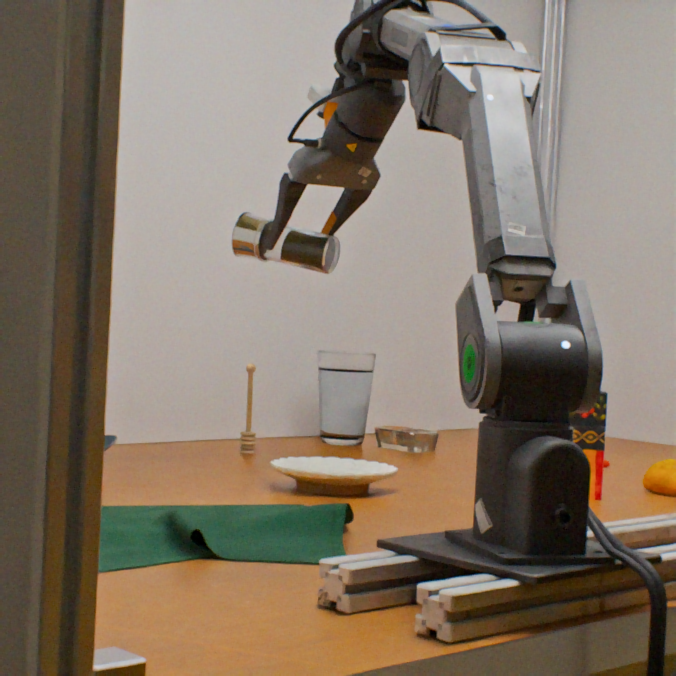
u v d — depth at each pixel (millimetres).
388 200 2035
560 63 2248
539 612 867
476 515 933
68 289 603
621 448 2013
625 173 2166
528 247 956
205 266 1808
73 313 606
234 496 1348
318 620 854
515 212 971
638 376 2142
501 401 914
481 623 829
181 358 1790
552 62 2235
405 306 2073
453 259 2141
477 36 1114
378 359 2040
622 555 863
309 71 1914
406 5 1300
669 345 2103
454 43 1082
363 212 2001
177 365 1786
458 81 1026
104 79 610
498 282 953
